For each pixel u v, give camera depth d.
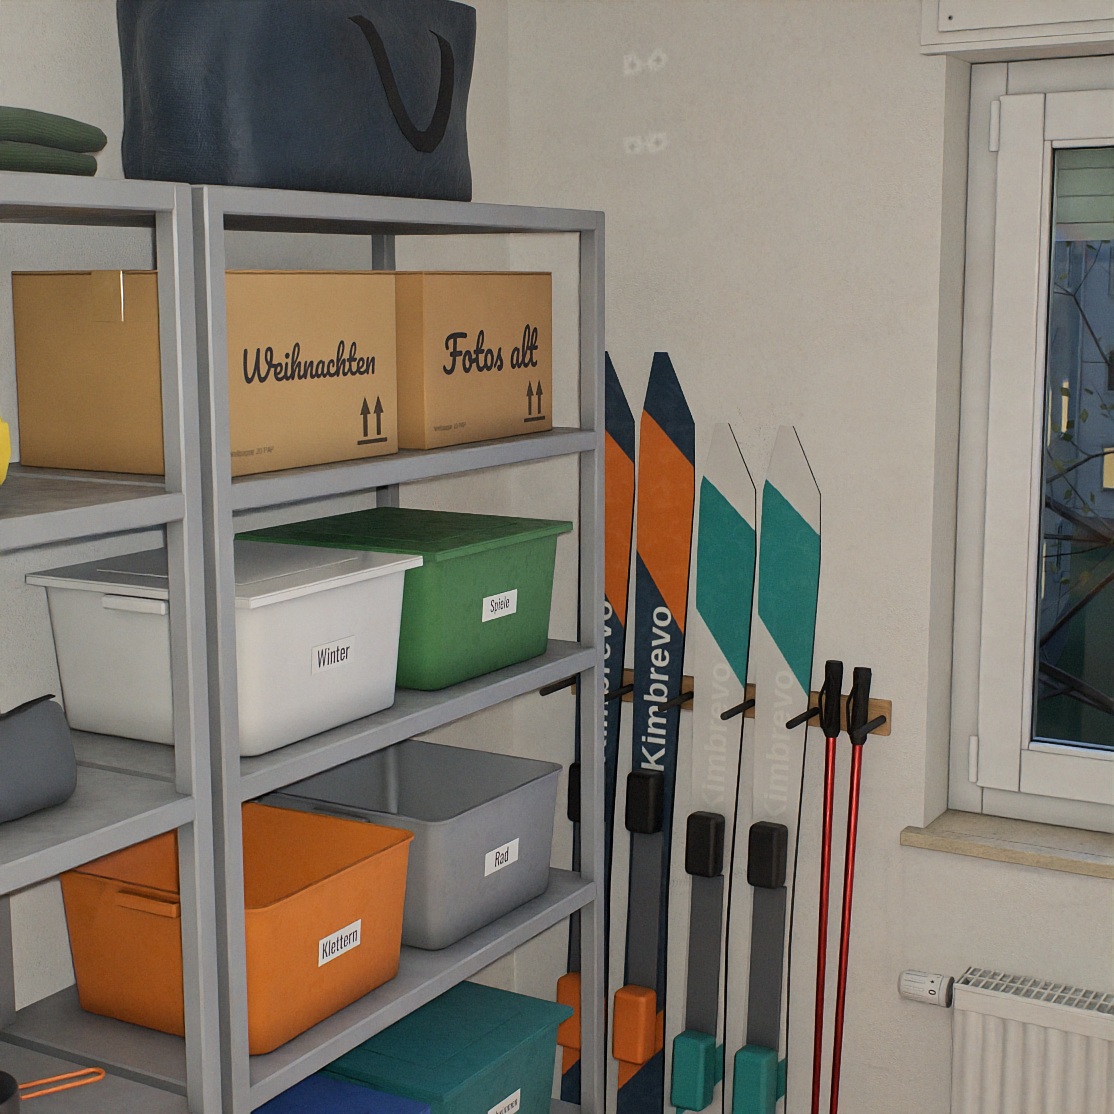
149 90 2.138
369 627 2.281
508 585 2.568
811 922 3.121
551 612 3.312
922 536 2.924
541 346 2.639
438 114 2.315
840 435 2.974
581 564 2.735
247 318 2.051
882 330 2.912
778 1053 3.090
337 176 2.238
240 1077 2.063
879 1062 3.089
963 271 2.958
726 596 3.104
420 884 2.490
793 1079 3.180
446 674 2.462
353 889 2.287
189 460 1.910
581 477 2.715
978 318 2.949
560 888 2.768
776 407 3.026
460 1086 2.531
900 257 2.880
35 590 2.311
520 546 2.581
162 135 2.149
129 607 2.130
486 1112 2.628
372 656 2.297
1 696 2.274
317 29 2.177
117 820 1.869
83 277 2.089
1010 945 2.939
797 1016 3.160
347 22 2.224
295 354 2.131
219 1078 2.030
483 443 2.474
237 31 2.103
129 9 2.165
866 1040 3.096
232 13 2.105
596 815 2.785
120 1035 2.232
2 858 1.747
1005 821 3.021
